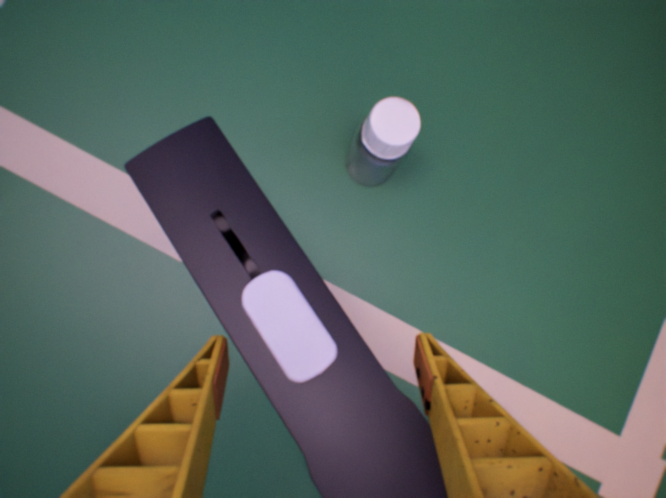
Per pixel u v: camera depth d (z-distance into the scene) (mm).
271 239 184
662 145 451
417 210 418
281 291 176
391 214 415
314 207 408
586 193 437
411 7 439
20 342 371
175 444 143
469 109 434
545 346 416
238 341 174
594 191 438
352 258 407
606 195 439
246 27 420
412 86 430
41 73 396
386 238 412
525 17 451
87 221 387
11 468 360
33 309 375
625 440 414
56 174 388
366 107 423
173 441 142
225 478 376
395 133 326
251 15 421
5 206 381
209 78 411
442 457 152
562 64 449
